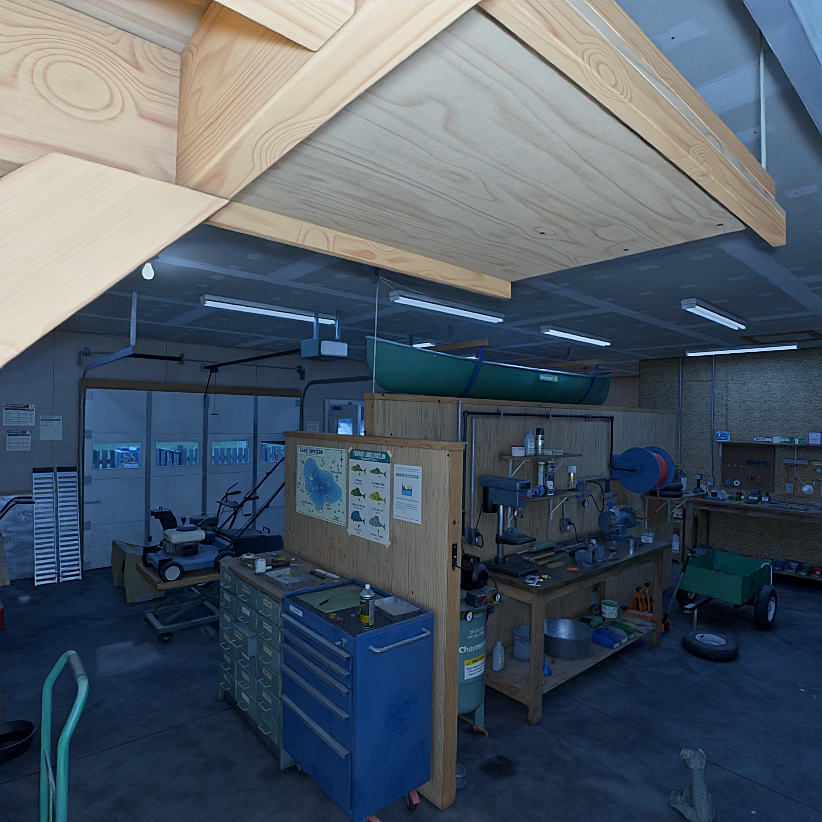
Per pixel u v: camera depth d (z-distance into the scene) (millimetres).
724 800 2443
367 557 2844
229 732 2952
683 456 7175
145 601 5005
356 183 725
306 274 3418
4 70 374
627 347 6448
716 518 6833
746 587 4453
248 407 7171
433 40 442
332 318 4766
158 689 3394
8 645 3934
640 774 2644
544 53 400
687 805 2326
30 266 355
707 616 4875
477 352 7255
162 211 412
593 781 2592
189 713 3129
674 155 549
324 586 2772
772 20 420
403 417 3133
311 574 3042
